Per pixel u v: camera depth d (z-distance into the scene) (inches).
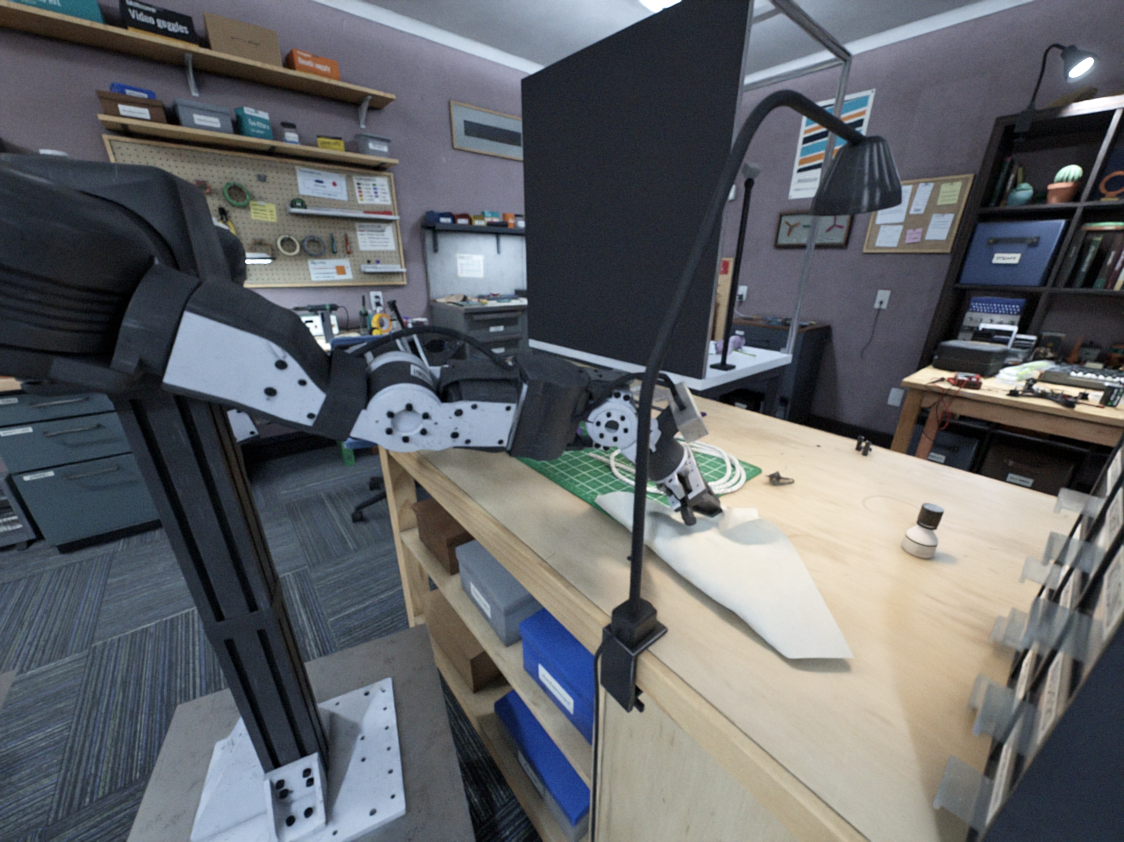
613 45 46.62
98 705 47.01
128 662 52.00
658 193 46.77
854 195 15.73
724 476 26.94
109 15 70.62
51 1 62.31
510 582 33.54
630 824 22.26
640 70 44.93
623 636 14.86
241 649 19.19
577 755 25.93
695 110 41.59
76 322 9.26
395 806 22.96
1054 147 83.73
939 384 69.15
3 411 60.89
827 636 14.88
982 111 89.85
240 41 74.99
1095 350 81.51
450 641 43.83
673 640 15.31
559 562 19.16
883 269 108.88
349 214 95.89
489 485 25.56
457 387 14.54
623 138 48.46
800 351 113.51
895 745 12.08
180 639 55.22
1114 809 7.09
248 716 20.41
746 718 12.73
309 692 23.59
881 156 15.37
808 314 124.87
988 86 88.42
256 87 84.10
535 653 29.19
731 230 136.60
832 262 117.17
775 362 60.07
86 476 68.21
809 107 12.73
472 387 14.10
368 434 13.36
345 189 97.42
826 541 20.94
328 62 84.31
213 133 76.78
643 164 47.31
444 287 119.12
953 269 86.42
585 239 56.50
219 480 16.60
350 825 22.16
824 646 14.59
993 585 18.23
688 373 49.36
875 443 118.87
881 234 107.17
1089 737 7.12
